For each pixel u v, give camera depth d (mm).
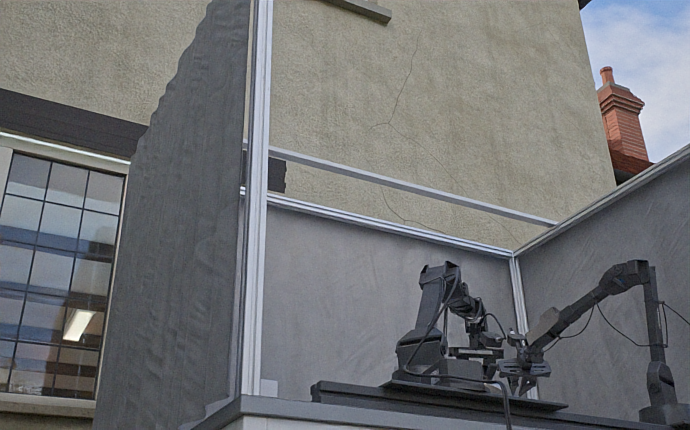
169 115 2014
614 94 12888
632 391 2469
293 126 3098
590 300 1986
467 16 3974
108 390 1950
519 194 3568
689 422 1524
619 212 2676
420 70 3618
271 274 2554
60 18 2797
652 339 1842
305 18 3401
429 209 3255
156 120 2121
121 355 1868
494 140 3651
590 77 4264
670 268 2432
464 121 3609
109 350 2015
